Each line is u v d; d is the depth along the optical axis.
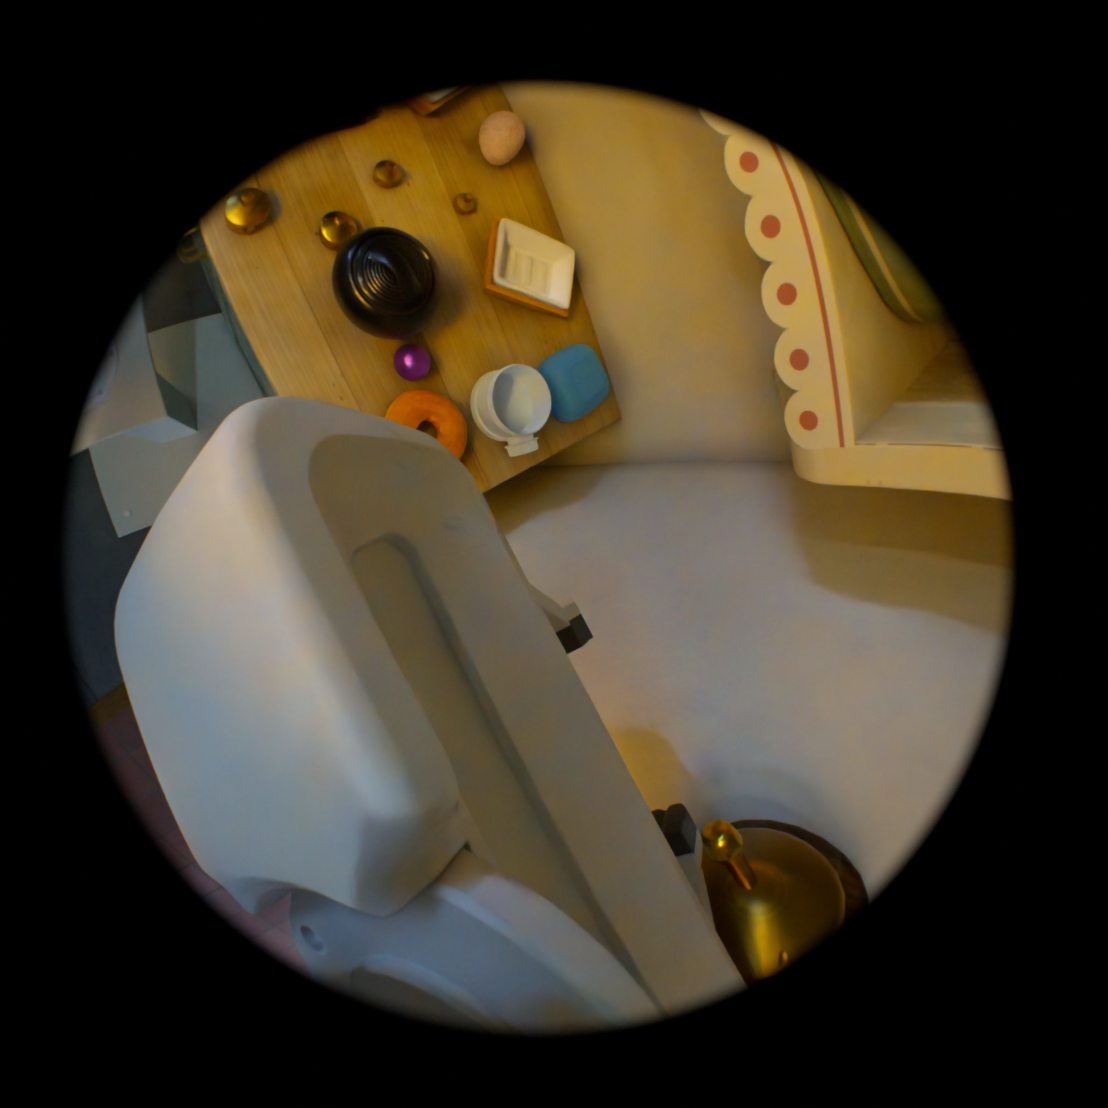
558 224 0.558
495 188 0.501
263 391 0.951
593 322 0.615
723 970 0.082
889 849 0.134
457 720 0.064
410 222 0.458
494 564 0.094
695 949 0.078
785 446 0.480
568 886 0.064
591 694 0.279
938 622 0.213
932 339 0.247
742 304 0.429
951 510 0.288
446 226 0.481
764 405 0.475
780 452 0.490
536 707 0.079
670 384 0.567
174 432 0.899
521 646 0.086
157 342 0.912
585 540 0.504
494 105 0.471
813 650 0.238
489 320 0.534
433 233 0.475
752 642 0.264
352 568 0.059
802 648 0.243
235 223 0.347
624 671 0.287
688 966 0.073
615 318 0.579
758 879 0.118
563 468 0.865
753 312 0.425
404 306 0.400
